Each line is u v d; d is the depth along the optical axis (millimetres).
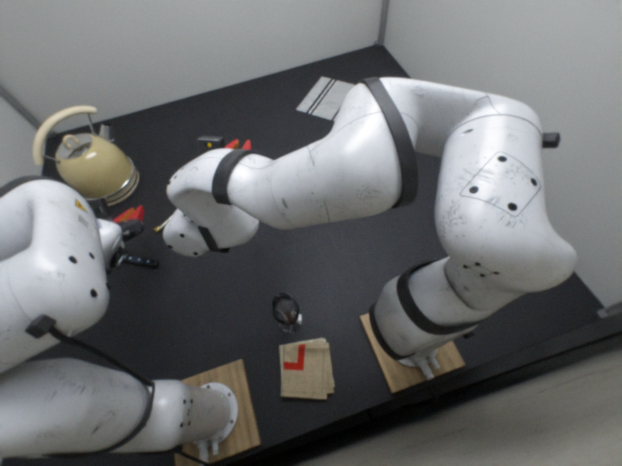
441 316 380
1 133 1040
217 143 546
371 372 748
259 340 806
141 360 805
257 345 800
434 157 1055
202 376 758
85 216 339
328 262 898
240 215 459
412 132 287
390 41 1328
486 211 236
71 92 1171
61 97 1174
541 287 259
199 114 1264
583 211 752
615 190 670
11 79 1079
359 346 779
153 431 439
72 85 1153
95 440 332
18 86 1102
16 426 259
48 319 245
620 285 723
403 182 266
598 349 1019
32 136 1187
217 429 650
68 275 257
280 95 1282
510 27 783
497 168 250
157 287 903
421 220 940
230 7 1107
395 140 262
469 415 598
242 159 371
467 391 1152
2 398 263
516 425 395
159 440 443
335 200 280
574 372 685
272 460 1122
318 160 282
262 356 786
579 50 651
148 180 1110
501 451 312
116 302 890
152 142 1206
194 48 1179
